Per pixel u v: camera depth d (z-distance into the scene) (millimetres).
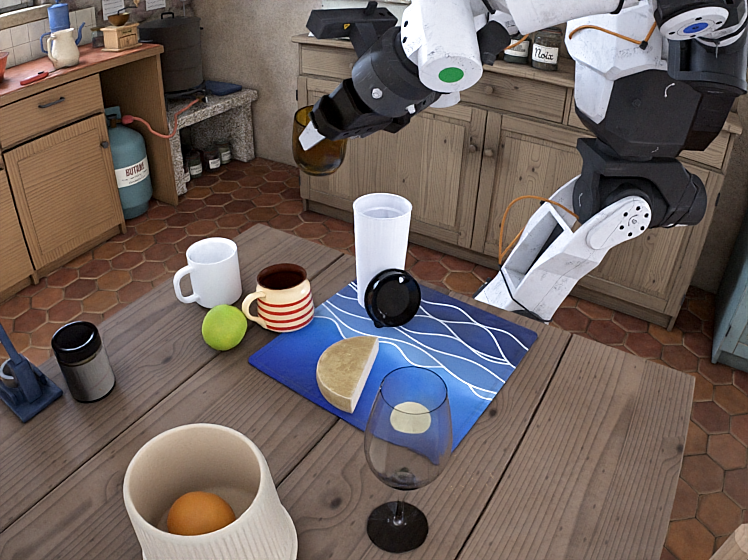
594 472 648
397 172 2426
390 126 852
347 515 599
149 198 2798
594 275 2150
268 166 3360
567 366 817
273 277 898
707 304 2247
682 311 2202
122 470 629
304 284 853
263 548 465
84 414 700
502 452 680
